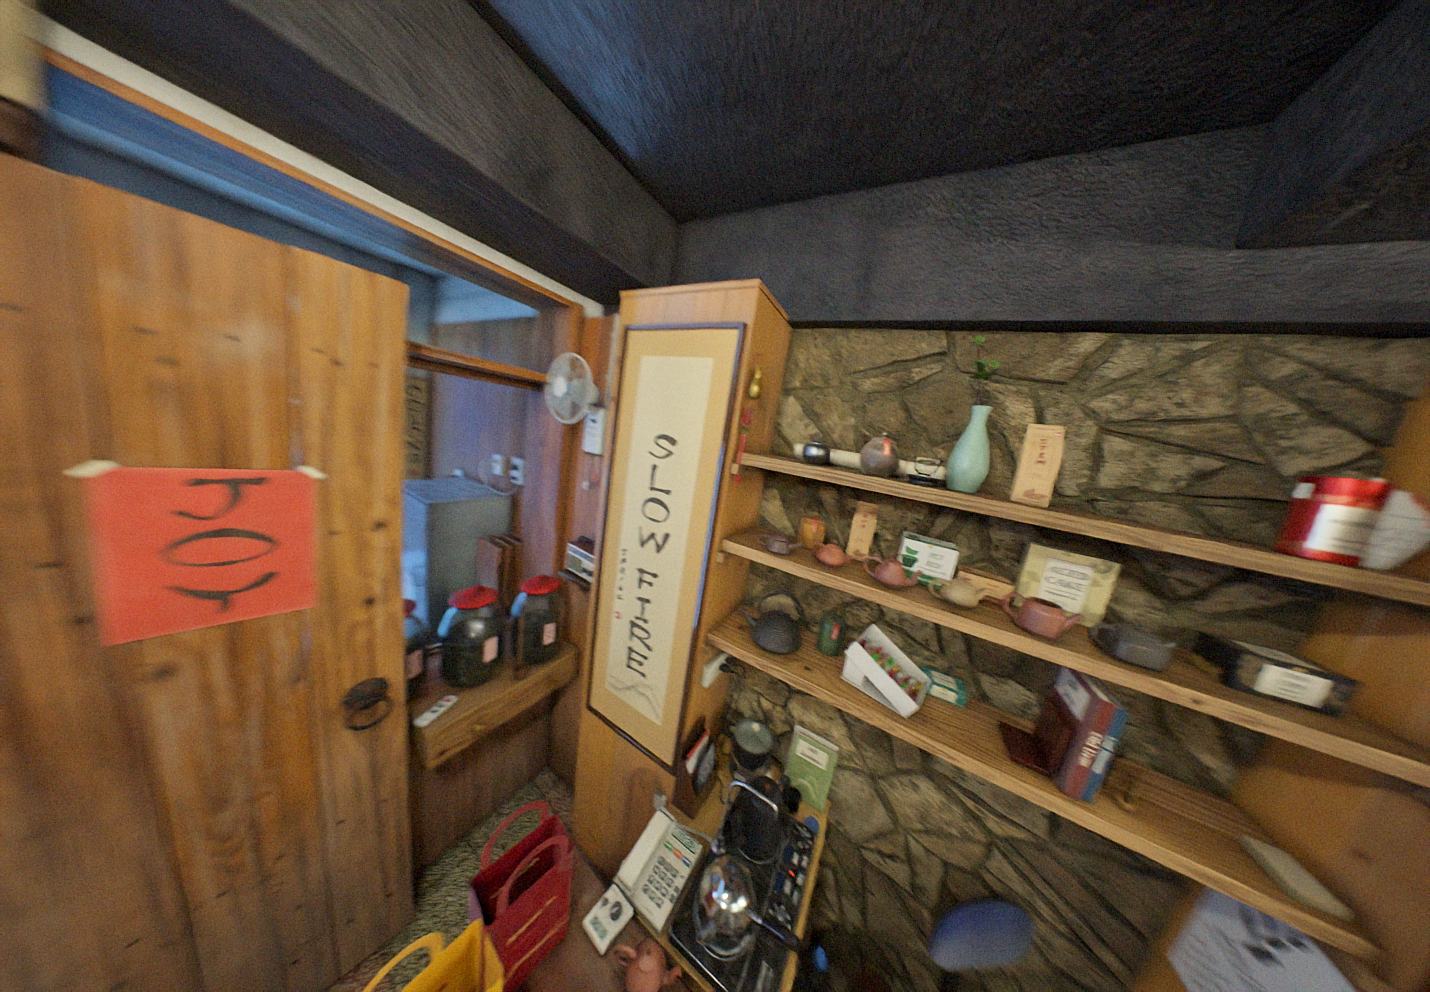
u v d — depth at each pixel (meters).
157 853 0.637
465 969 0.546
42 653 0.509
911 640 0.993
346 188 0.760
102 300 0.495
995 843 0.919
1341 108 0.462
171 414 0.566
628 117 0.821
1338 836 0.521
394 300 0.766
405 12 0.543
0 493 0.462
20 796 0.513
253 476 0.653
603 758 1.265
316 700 0.795
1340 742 0.461
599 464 1.379
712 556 0.965
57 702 0.527
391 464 0.825
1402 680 0.498
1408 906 0.438
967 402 0.894
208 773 0.676
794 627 1.010
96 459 0.517
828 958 1.179
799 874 0.862
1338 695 0.508
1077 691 0.680
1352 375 0.587
